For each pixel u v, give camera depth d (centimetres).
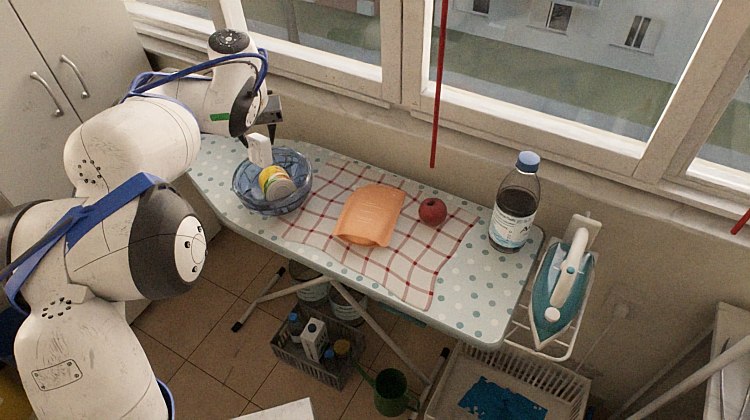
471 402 171.1
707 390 94.7
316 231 115.3
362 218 112.2
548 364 156.5
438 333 190.3
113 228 44.5
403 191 122.2
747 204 93.3
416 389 175.8
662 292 117.0
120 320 45.9
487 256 108.4
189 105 77.6
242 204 122.4
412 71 110.1
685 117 85.1
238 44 77.6
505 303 100.2
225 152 136.2
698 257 104.4
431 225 113.3
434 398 154.3
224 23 131.8
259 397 176.2
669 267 110.6
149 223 44.7
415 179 136.1
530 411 168.0
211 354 188.3
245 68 79.4
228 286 209.4
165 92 76.4
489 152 111.7
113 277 44.5
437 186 133.3
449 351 183.6
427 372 179.9
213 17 132.4
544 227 122.8
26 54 121.8
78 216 44.3
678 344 126.6
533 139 105.8
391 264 108.0
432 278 104.9
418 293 102.5
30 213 46.6
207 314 200.5
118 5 139.4
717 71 77.2
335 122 136.9
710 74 78.1
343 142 141.3
